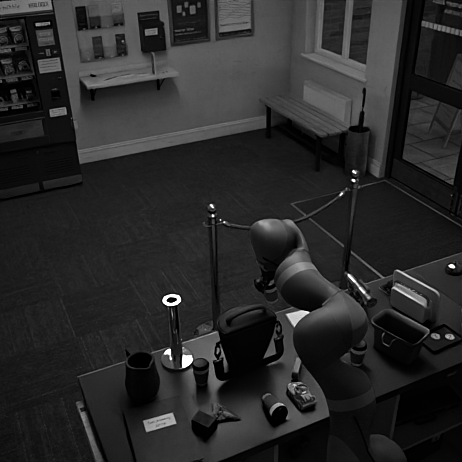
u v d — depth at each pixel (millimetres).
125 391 2261
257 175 5988
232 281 4413
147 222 5211
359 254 4679
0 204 5573
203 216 5281
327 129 5807
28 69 5450
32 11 4891
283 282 1752
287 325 2573
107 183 5910
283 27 6623
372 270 4490
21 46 5174
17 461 3075
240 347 2230
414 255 4649
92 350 3795
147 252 4787
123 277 4491
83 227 5161
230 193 5657
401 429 2604
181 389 2263
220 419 2119
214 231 3448
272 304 4162
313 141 6729
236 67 6609
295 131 7010
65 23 5621
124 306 4182
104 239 4978
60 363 3698
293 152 6472
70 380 3569
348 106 5977
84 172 6149
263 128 7119
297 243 1888
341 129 5799
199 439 2058
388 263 4560
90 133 6246
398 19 5094
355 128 5813
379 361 2369
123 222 5221
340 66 6087
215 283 3646
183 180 5928
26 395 3472
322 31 6805
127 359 2163
